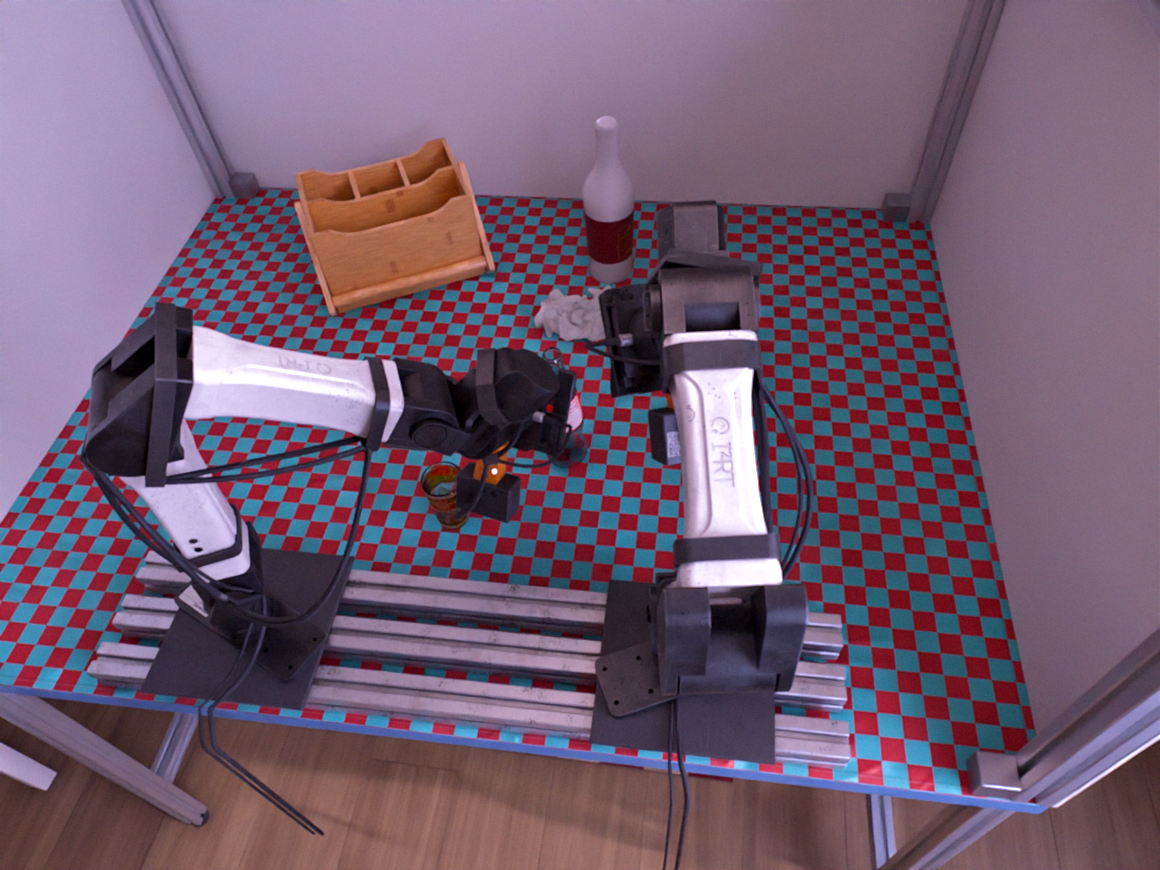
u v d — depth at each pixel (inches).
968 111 50.83
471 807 65.30
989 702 36.85
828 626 37.89
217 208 63.17
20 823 66.44
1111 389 31.50
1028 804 34.25
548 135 57.70
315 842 64.33
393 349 52.69
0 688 40.40
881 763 35.48
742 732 34.81
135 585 42.93
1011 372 41.26
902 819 63.11
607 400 49.07
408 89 56.33
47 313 48.15
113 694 39.29
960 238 50.64
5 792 68.02
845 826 63.02
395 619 40.92
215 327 54.86
